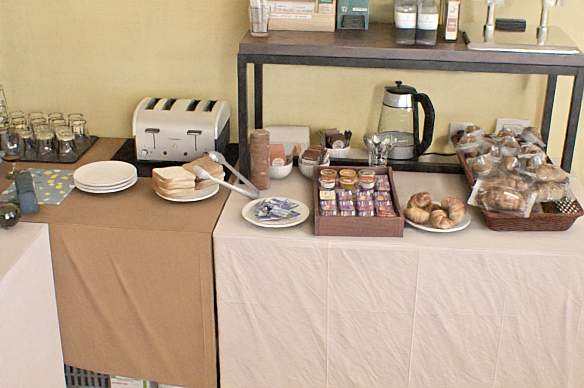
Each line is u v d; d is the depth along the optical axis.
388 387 2.381
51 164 2.699
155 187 2.433
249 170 2.584
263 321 2.335
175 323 2.379
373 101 2.824
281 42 2.381
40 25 2.843
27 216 2.325
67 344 2.456
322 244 2.210
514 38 2.384
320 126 2.884
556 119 2.777
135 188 2.518
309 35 2.470
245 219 2.318
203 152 2.645
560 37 2.405
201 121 2.619
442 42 2.402
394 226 2.206
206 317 2.358
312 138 2.906
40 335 2.263
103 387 2.728
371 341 2.323
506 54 2.298
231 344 2.381
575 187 2.554
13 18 2.844
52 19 2.830
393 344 2.318
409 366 2.343
